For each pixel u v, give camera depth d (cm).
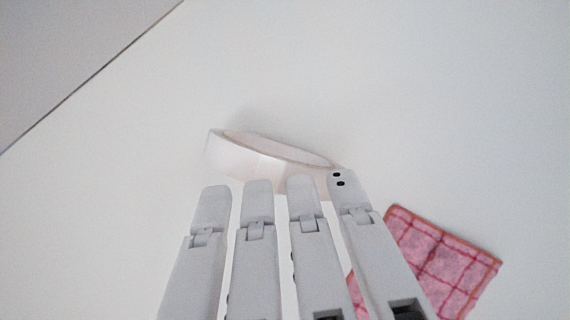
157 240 28.2
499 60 23.7
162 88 26.2
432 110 24.6
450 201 25.5
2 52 18.5
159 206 27.8
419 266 26.1
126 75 26.3
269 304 8.0
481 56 23.8
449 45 23.9
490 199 25.2
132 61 26.1
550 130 24.1
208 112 26.2
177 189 27.4
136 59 26.1
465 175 25.1
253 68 25.4
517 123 24.2
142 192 27.7
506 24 23.3
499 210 25.3
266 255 9.6
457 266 25.0
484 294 26.4
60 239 29.1
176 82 26.0
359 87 24.9
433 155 25.1
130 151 27.3
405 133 25.1
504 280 26.1
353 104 25.1
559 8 22.8
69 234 28.9
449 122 24.6
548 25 23.1
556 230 25.1
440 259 25.0
